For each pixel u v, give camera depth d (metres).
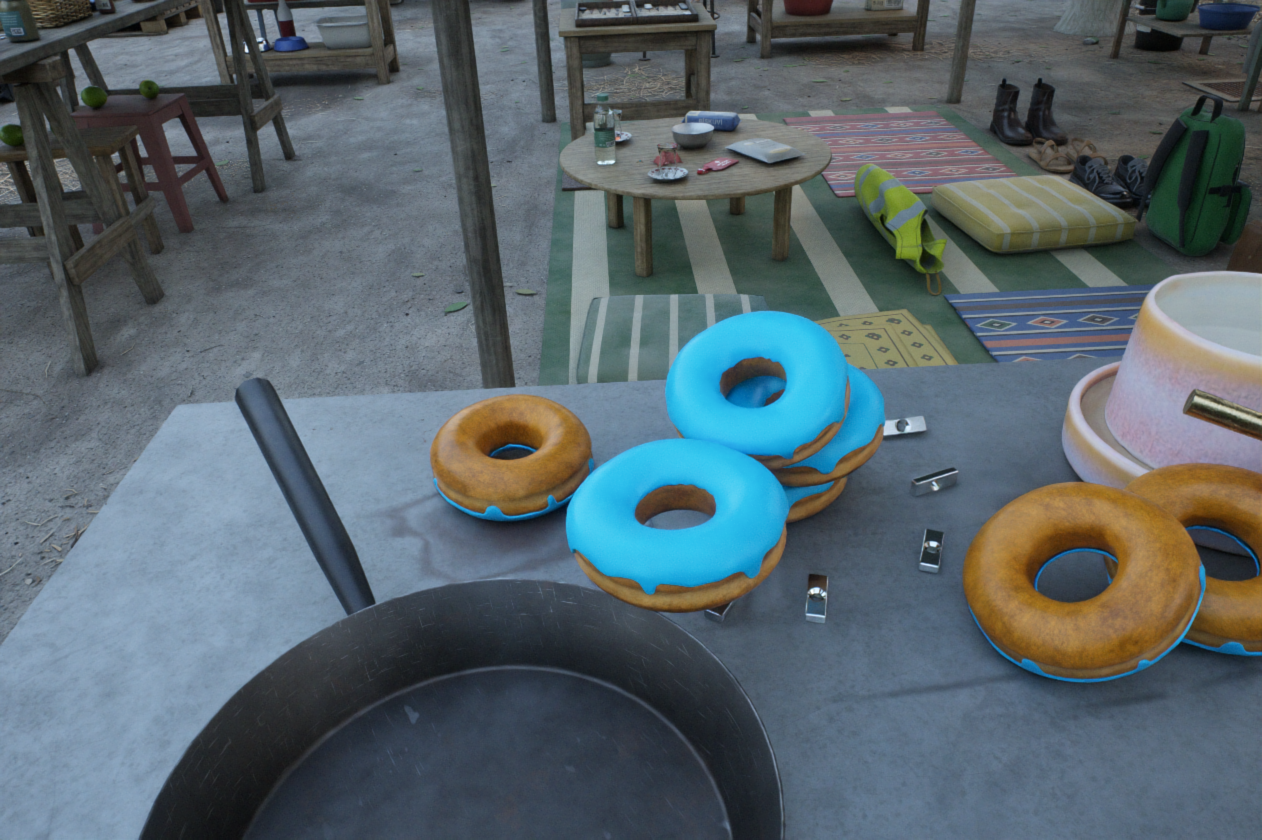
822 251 2.801
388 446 0.586
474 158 1.615
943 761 0.373
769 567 0.385
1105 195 3.023
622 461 0.423
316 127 4.309
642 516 0.421
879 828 0.349
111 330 2.498
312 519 0.430
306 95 4.904
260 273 2.824
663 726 0.388
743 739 0.346
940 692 0.403
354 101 4.742
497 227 3.084
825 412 0.431
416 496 0.539
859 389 0.486
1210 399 0.415
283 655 0.374
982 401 0.607
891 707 0.397
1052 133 3.648
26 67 2.090
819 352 0.448
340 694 0.393
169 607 0.466
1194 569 0.381
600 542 0.382
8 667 0.435
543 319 2.469
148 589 0.478
